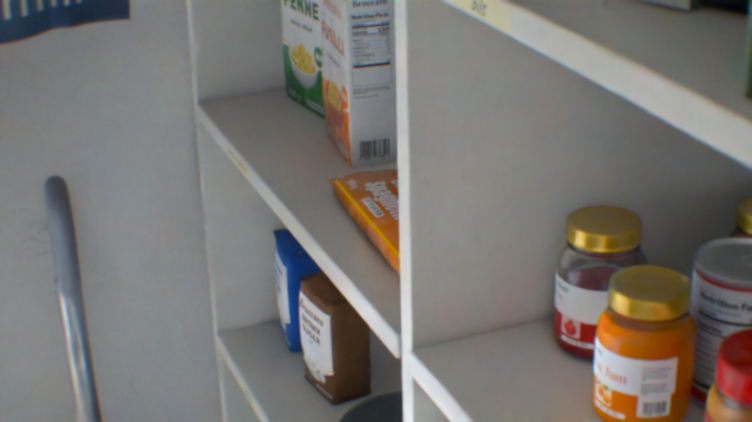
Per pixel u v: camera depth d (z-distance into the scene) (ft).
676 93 1.974
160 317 5.731
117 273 5.566
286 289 5.391
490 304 3.410
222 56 5.235
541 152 3.290
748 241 3.076
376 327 3.561
